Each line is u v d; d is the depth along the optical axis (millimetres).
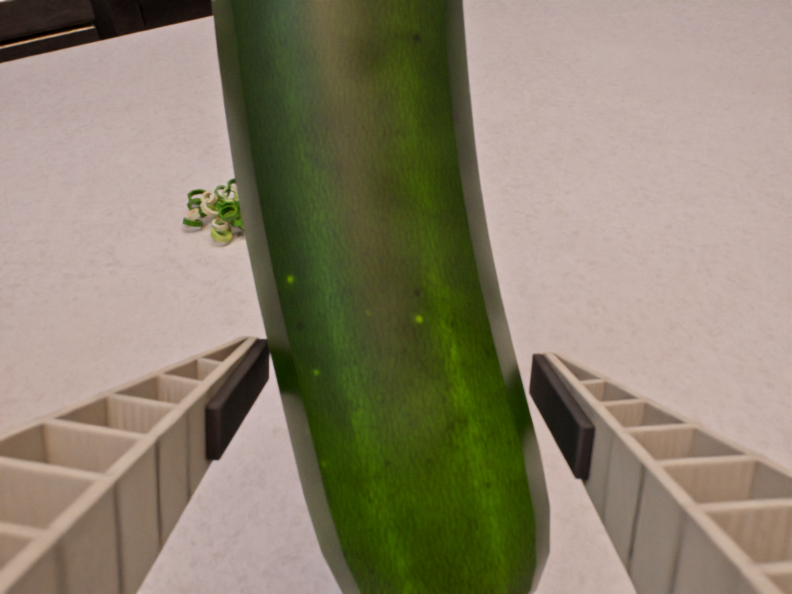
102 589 55
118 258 287
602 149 346
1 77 425
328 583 181
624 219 301
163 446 68
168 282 274
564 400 91
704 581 53
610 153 343
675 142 350
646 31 461
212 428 83
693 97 387
